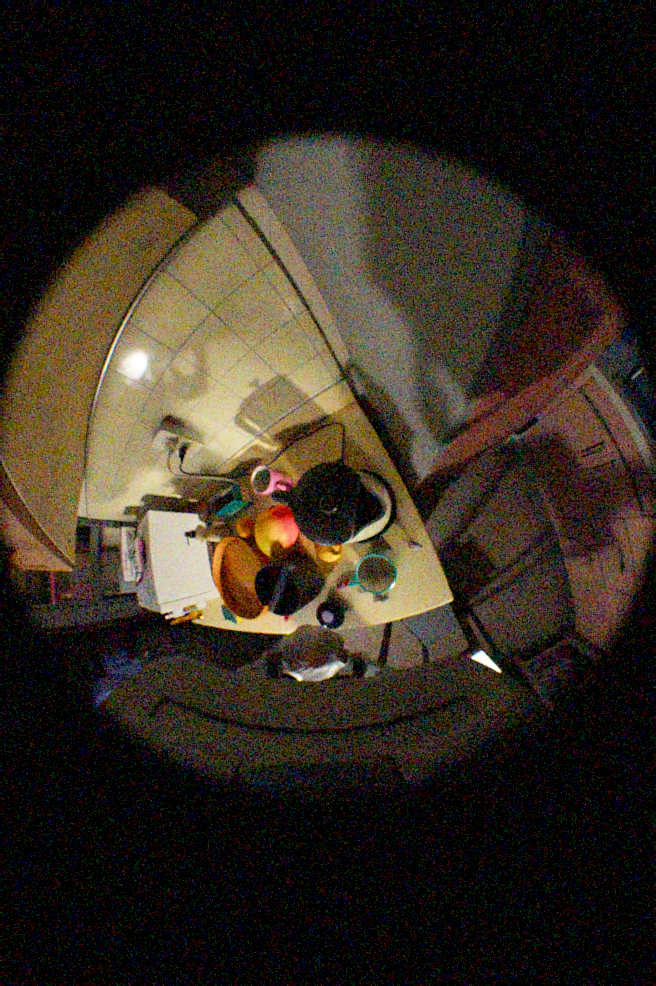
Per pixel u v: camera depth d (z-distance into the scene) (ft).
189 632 2.270
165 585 1.199
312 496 0.775
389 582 0.970
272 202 0.222
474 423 0.441
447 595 0.952
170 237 0.181
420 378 0.411
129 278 0.187
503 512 2.852
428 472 1.014
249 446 1.676
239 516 1.932
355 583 1.013
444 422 0.415
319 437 1.712
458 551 3.122
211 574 1.761
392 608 1.086
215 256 0.372
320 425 1.741
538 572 2.068
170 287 0.390
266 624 1.462
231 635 2.866
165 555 1.373
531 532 2.411
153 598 1.105
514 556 2.484
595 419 0.766
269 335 0.849
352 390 1.593
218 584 1.694
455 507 3.387
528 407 0.610
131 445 0.980
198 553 1.760
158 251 0.199
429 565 1.072
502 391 0.294
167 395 0.856
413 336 0.313
